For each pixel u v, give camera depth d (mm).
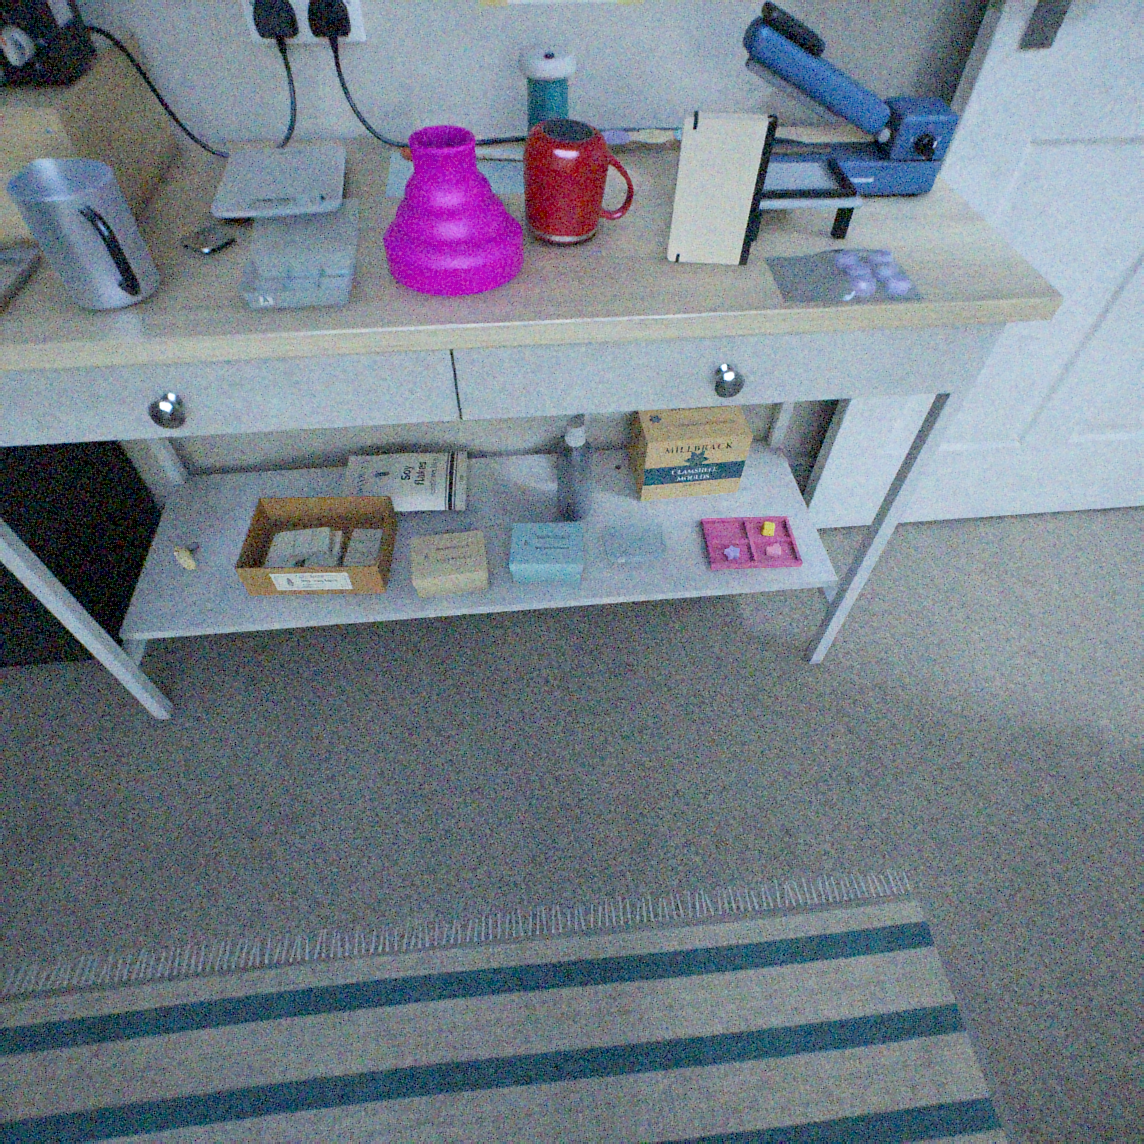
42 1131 905
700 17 941
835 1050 970
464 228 698
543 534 1250
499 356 741
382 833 1151
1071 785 1217
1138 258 1132
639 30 946
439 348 713
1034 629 1424
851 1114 926
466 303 721
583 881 1108
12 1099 925
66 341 670
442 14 910
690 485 1367
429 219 696
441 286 720
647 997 1007
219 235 788
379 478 1350
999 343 1232
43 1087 933
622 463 1452
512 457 1459
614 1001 1003
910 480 980
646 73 985
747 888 1104
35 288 730
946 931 1068
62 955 1034
